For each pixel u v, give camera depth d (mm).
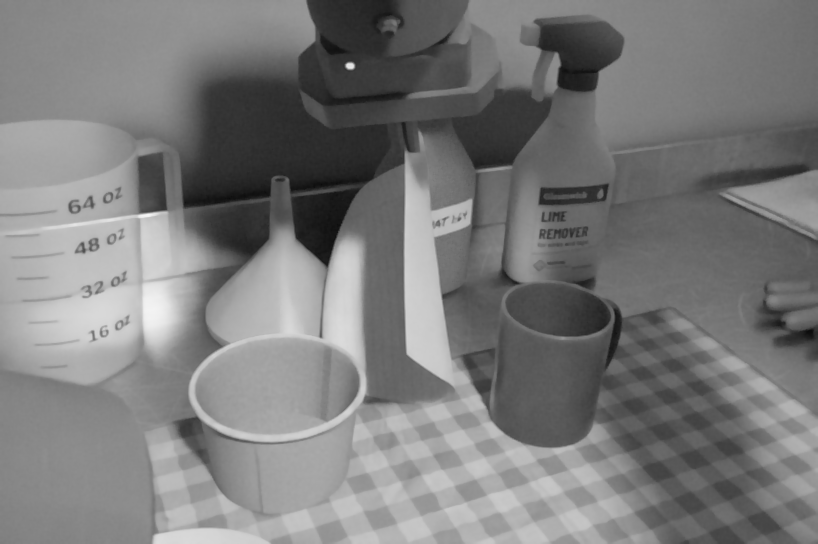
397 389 639
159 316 731
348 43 413
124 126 729
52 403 145
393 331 667
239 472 511
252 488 516
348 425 525
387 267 692
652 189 1018
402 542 514
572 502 552
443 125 707
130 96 719
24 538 127
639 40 929
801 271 873
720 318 778
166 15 700
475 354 702
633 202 1014
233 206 786
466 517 536
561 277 812
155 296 761
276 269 689
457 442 601
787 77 1059
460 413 630
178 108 742
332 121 489
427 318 559
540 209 770
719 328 762
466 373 677
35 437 136
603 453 598
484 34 488
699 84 1000
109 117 720
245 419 593
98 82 702
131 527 141
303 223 828
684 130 1025
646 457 596
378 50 412
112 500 140
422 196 612
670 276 847
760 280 850
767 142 1069
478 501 549
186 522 520
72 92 697
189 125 753
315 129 809
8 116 684
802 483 581
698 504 557
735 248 914
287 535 513
